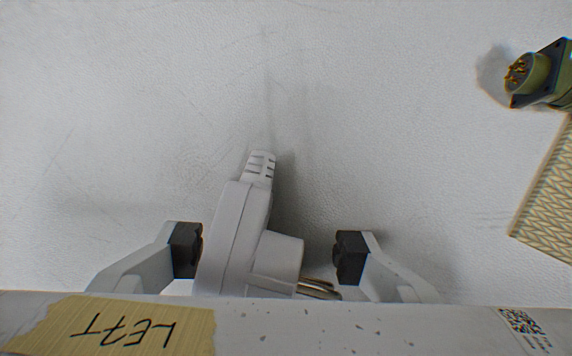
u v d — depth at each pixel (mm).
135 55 152
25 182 157
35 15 159
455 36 137
